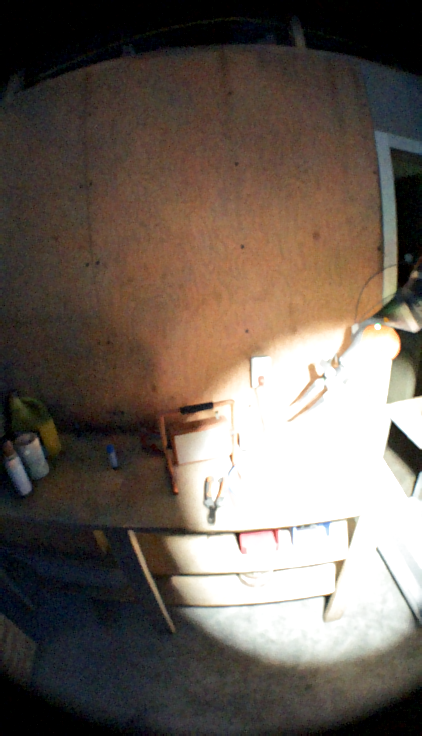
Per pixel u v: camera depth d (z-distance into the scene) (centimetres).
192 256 109.6
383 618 118.7
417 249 286.0
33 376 126.4
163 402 131.4
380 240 106.1
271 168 96.9
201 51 75.5
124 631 126.2
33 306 114.6
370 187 98.1
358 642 109.6
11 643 88.4
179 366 125.5
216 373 126.7
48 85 76.5
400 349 266.2
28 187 95.4
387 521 156.3
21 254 106.0
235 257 109.9
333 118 87.4
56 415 133.8
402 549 138.5
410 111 81.9
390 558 140.1
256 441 123.4
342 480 98.5
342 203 101.3
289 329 120.1
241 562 109.5
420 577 118.6
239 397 130.8
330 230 105.5
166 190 99.9
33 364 124.2
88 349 122.2
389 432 272.0
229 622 132.8
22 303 113.9
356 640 111.0
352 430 123.7
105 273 111.0
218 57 77.0
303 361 125.1
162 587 126.4
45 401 131.1
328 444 117.2
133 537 96.0
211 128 90.6
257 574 119.0
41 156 90.6
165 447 100.0
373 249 107.7
